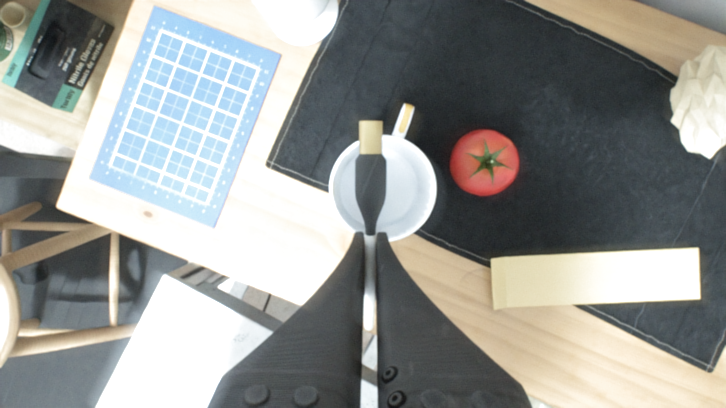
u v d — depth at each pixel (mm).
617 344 404
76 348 1190
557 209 399
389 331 91
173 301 543
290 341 87
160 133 409
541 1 401
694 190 396
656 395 404
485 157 358
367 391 539
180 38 407
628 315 399
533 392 406
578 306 400
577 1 400
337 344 86
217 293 574
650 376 403
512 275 399
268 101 409
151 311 544
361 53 402
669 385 403
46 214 1186
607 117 397
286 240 410
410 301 101
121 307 1185
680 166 396
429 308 98
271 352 83
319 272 410
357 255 125
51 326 1191
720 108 355
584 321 404
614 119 397
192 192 409
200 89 408
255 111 407
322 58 403
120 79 412
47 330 1006
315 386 75
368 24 401
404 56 401
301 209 409
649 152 396
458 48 399
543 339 405
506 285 399
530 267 399
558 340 405
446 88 400
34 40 896
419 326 91
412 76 401
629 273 397
